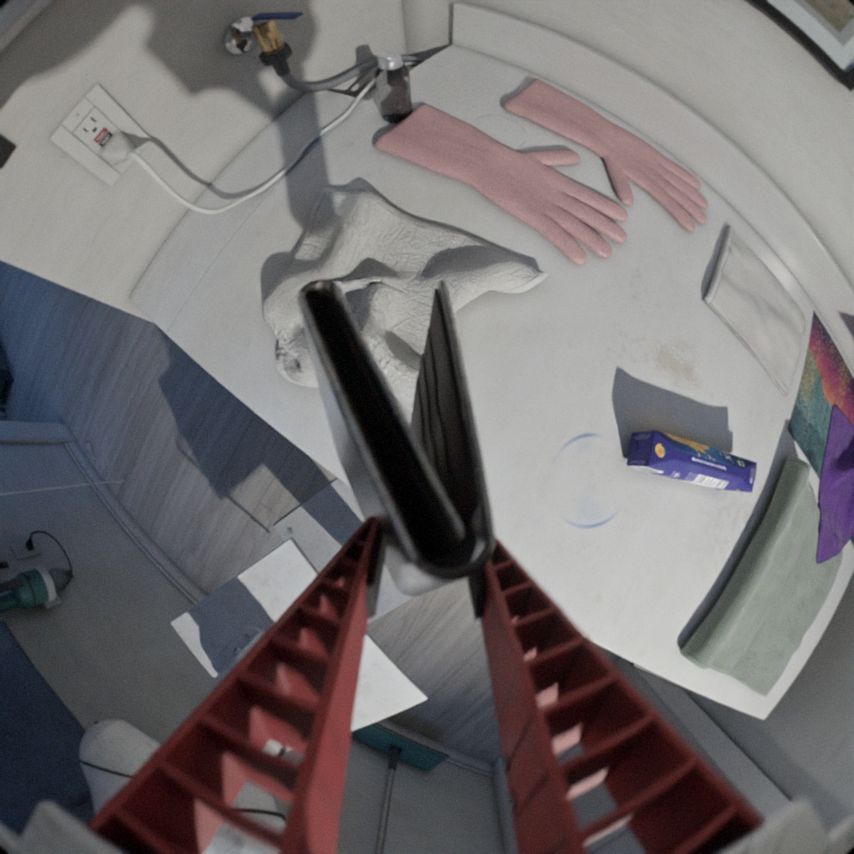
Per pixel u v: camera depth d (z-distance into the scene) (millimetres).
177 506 1271
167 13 112
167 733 577
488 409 350
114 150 191
